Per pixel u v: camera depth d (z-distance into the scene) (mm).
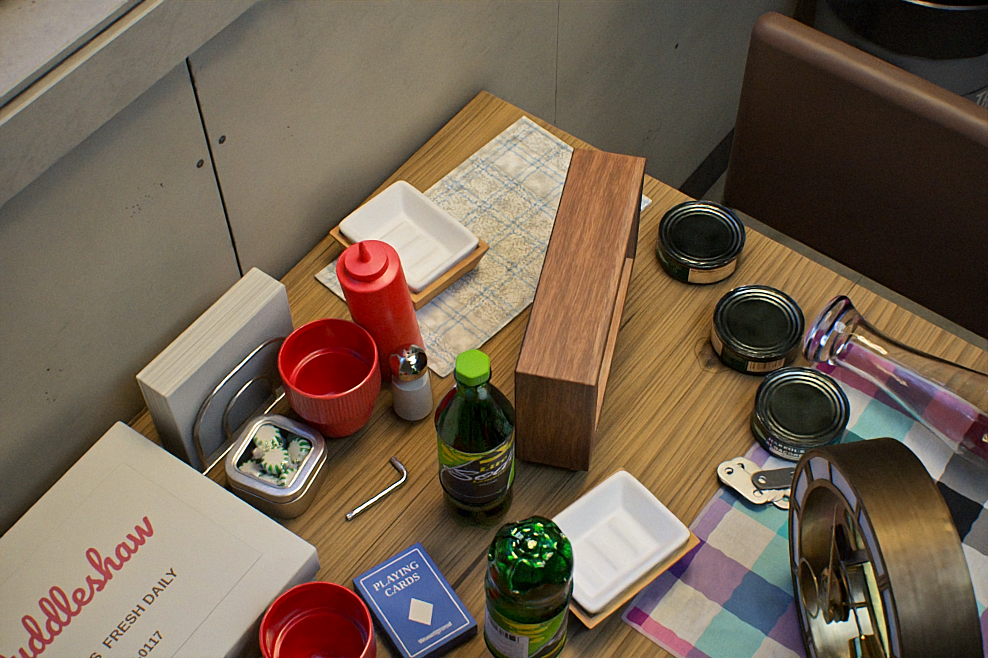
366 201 1468
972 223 1386
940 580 939
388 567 1201
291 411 1318
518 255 1418
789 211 1543
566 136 1519
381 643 1181
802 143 1458
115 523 1171
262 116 1254
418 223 1411
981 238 1392
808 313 1376
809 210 1522
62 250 1120
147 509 1179
